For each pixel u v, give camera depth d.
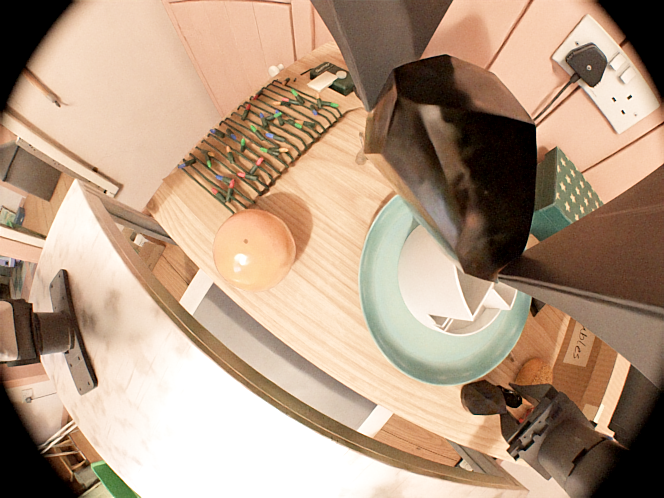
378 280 0.239
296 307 0.236
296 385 0.677
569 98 0.159
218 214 0.234
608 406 0.102
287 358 0.696
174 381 0.182
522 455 0.102
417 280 0.184
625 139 0.115
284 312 0.234
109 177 0.667
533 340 0.234
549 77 0.161
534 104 0.212
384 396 0.218
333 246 0.250
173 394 0.178
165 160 0.929
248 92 0.669
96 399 0.160
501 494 0.149
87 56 0.265
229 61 0.543
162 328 0.193
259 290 0.190
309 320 0.233
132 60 0.436
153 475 0.143
